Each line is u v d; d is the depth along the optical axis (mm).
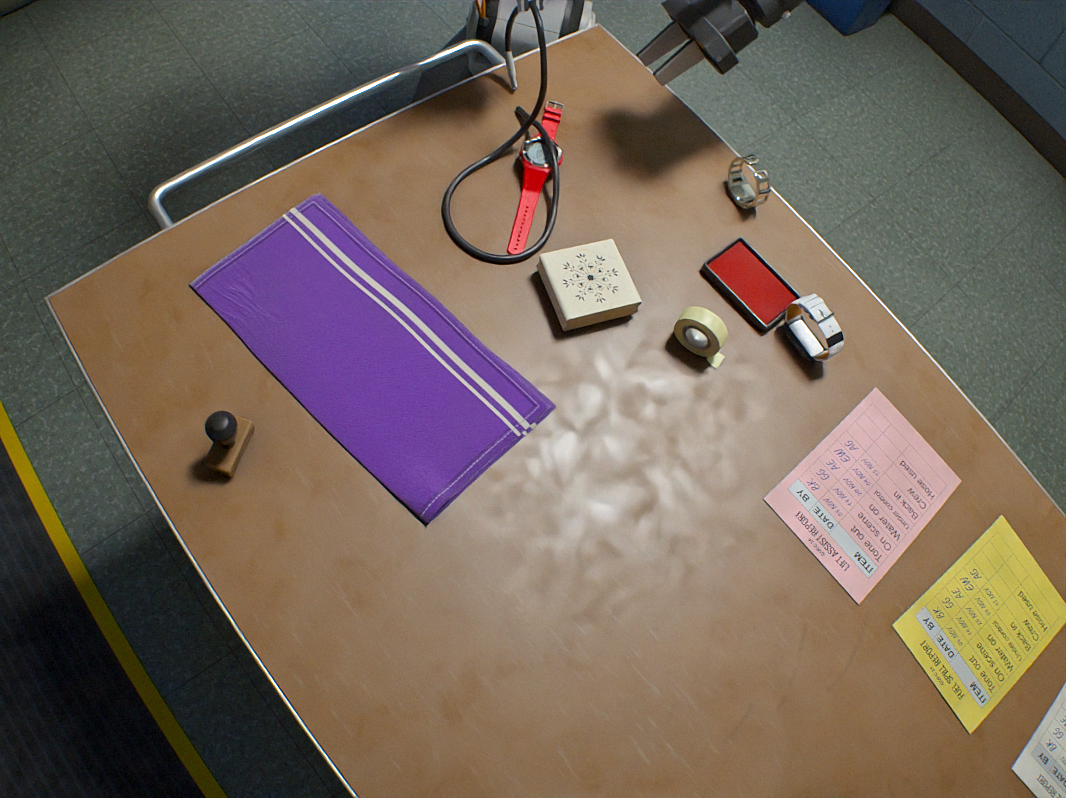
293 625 724
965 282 2024
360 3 2108
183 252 868
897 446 904
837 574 826
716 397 895
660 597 790
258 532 755
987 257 2080
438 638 741
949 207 2134
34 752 1233
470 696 722
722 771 724
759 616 796
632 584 791
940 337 1929
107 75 1882
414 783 681
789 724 752
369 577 755
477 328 885
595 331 906
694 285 954
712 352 892
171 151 1810
